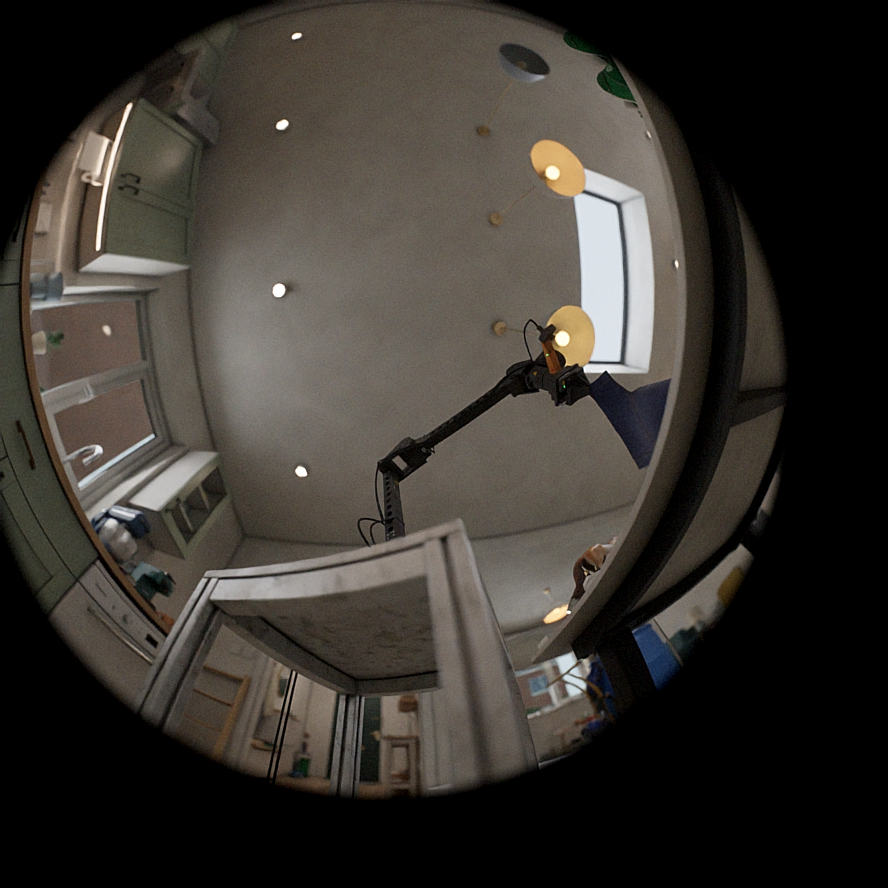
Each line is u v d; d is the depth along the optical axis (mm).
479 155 1430
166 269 1270
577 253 1602
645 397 307
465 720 71
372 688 342
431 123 1361
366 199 1566
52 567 264
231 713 646
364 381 1922
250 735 586
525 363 674
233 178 1486
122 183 644
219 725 567
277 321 1811
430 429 2014
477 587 163
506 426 2000
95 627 308
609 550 362
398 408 1973
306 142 1420
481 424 1998
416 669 343
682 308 148
